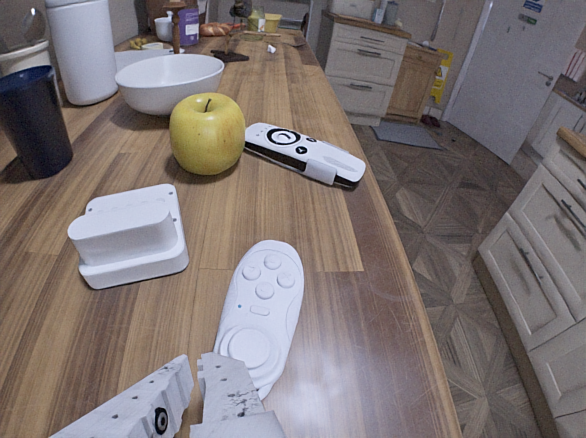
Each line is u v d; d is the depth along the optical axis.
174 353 0.147
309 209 0.251
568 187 0.784
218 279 0.189
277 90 0.448
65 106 0.353
